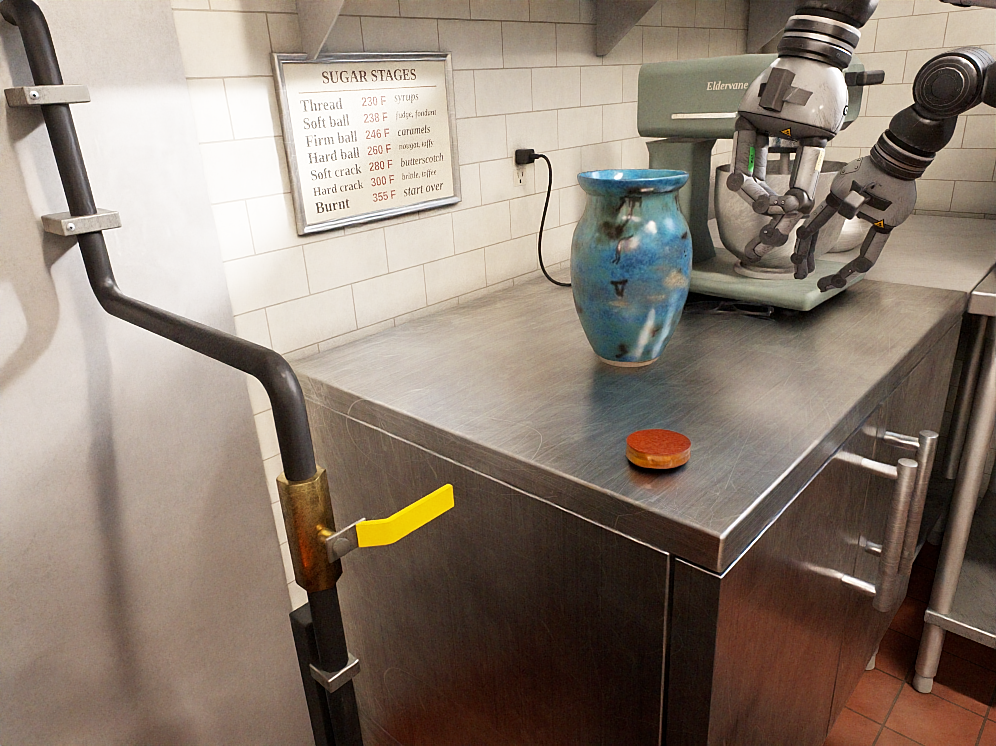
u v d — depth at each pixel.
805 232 0.857
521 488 0.758
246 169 0.946
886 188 0.773
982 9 1.610
